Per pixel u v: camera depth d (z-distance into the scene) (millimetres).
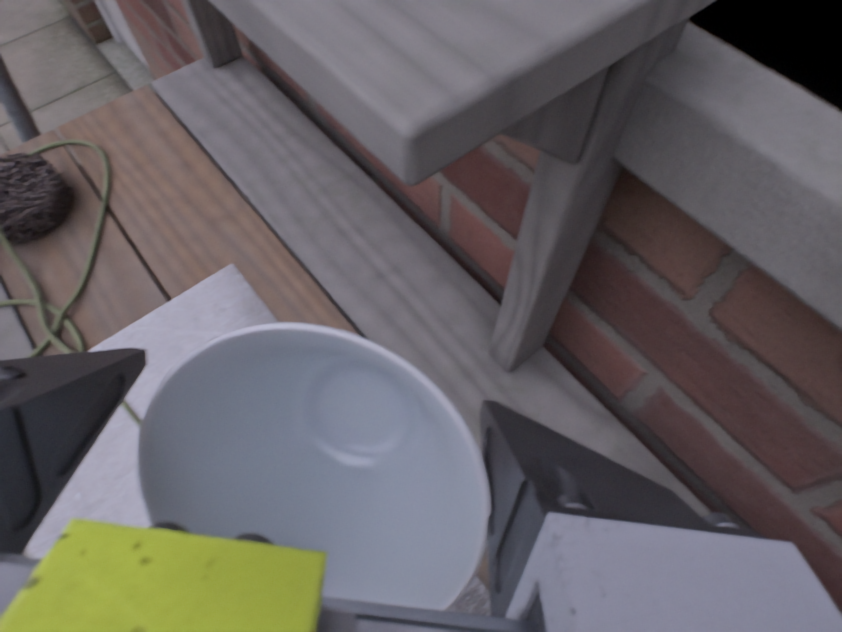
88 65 1928
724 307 284
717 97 191
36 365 117
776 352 273
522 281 324
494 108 115
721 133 191
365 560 154
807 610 76
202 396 137
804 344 256
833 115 187
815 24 212
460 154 119
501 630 82
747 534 91
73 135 564
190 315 457
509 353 403
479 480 122
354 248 490
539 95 124
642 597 74
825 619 75
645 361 369
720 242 262
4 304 461
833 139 181
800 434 292
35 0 2131
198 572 55
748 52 203
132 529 57
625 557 79
